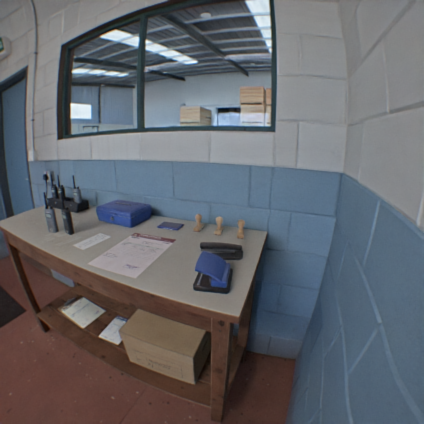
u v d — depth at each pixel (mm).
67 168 1389
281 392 966
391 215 375
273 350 1227
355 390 304
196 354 849
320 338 763
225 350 599
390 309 299
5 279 1687
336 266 778
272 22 811
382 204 428
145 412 826
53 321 1150
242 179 1012
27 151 1553
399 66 289
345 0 543
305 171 910
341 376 407
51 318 1171
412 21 239
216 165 1034
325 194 906
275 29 819
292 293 1081
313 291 1040
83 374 984
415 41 233
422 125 245
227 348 594
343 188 821
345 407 314
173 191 1151
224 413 856
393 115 364
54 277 1898
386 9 304
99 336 1120
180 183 1121
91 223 1057
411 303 234
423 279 219
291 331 1146
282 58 809
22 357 970
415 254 259
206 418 824
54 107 1307
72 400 804
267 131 969
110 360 968
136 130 1187
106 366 1089
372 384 257
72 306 1325
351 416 288
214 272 596
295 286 1070
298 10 710
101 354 995
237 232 962
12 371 884
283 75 834
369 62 457
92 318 1252
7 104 1722
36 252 858
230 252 769
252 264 740
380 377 243
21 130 1692
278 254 1050
